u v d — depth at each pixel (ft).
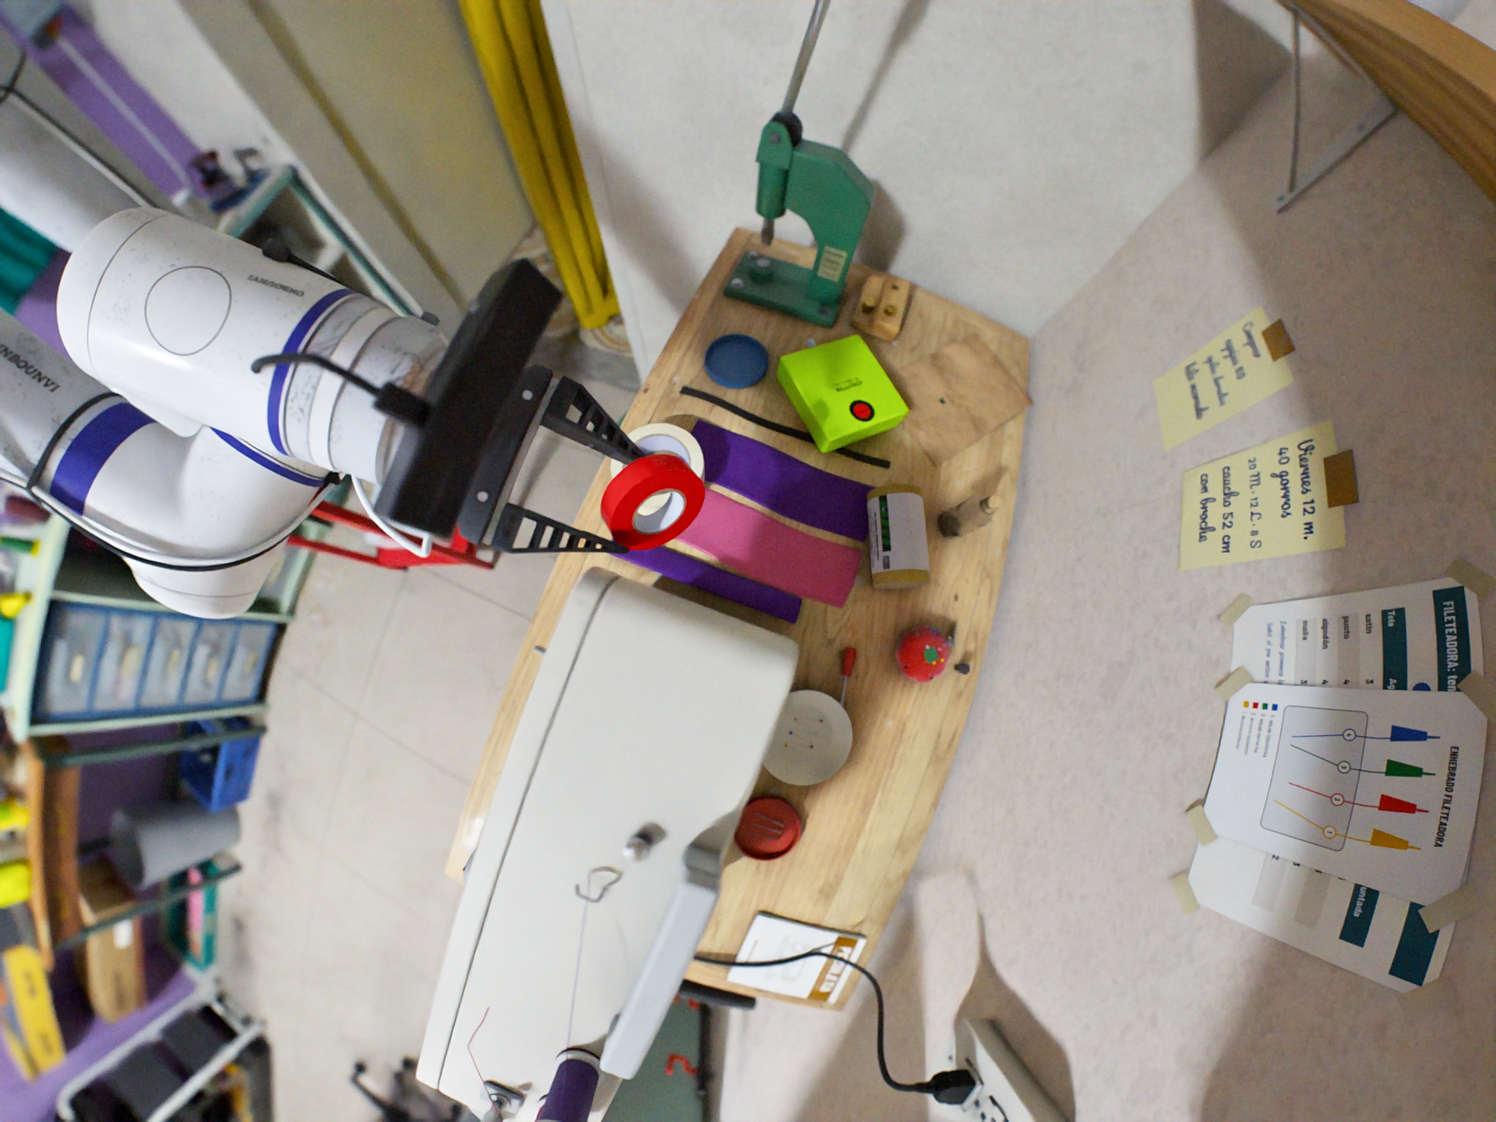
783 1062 1.399
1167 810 0.626
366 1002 2.912
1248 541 0.626
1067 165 1.068
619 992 0.478
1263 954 0.293
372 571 3.965
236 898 3.007
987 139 1.132
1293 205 0.452
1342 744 0.323
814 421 1.577
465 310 4.600
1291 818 0.364
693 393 1.697
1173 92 0.614
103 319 0.228
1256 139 0.506
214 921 2.834
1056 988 0.632
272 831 3.280
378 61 1.857
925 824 1.388
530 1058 0.439
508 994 0.466
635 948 0.496
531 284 0.468
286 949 2.943
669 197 1.959
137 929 1.726
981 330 1.842
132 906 1.766
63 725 1.294
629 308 3.059
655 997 0.401
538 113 2.099
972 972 0.888
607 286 4.169
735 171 1.698
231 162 1.762
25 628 1.043
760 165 1.204
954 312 1.855
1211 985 0.343
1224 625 0.648
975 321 1.851
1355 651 0.345
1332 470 0.434
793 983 1.231
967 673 1.438
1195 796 0.577
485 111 3.152
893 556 1.382
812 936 1.276
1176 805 0.611
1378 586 0.323
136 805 2.432
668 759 0.557
